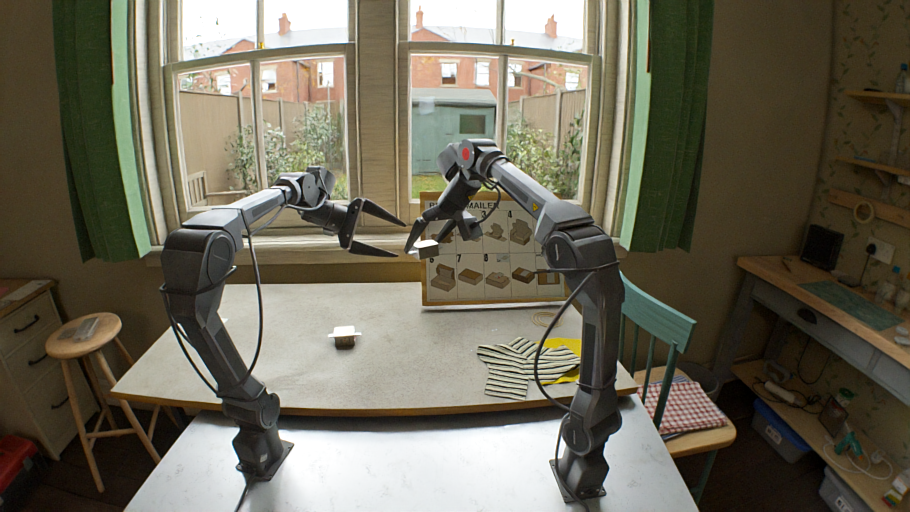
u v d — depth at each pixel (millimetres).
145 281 1304
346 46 1159
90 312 1332
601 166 1358
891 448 850
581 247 470
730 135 1263
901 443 807
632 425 674
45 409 1091
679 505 482
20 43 882
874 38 877
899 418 845
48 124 1027
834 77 1150
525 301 1082
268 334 927
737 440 1351
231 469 562
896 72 817
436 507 526
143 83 1068
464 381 776
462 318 1032
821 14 1058
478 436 674
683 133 1061
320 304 1096
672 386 1119
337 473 582
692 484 1185
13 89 943
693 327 697
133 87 1032
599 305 455
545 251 520
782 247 1482
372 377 784
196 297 410
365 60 1169
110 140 943
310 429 677
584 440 495
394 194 1344
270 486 541
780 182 1354
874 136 998
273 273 1336
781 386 1375
